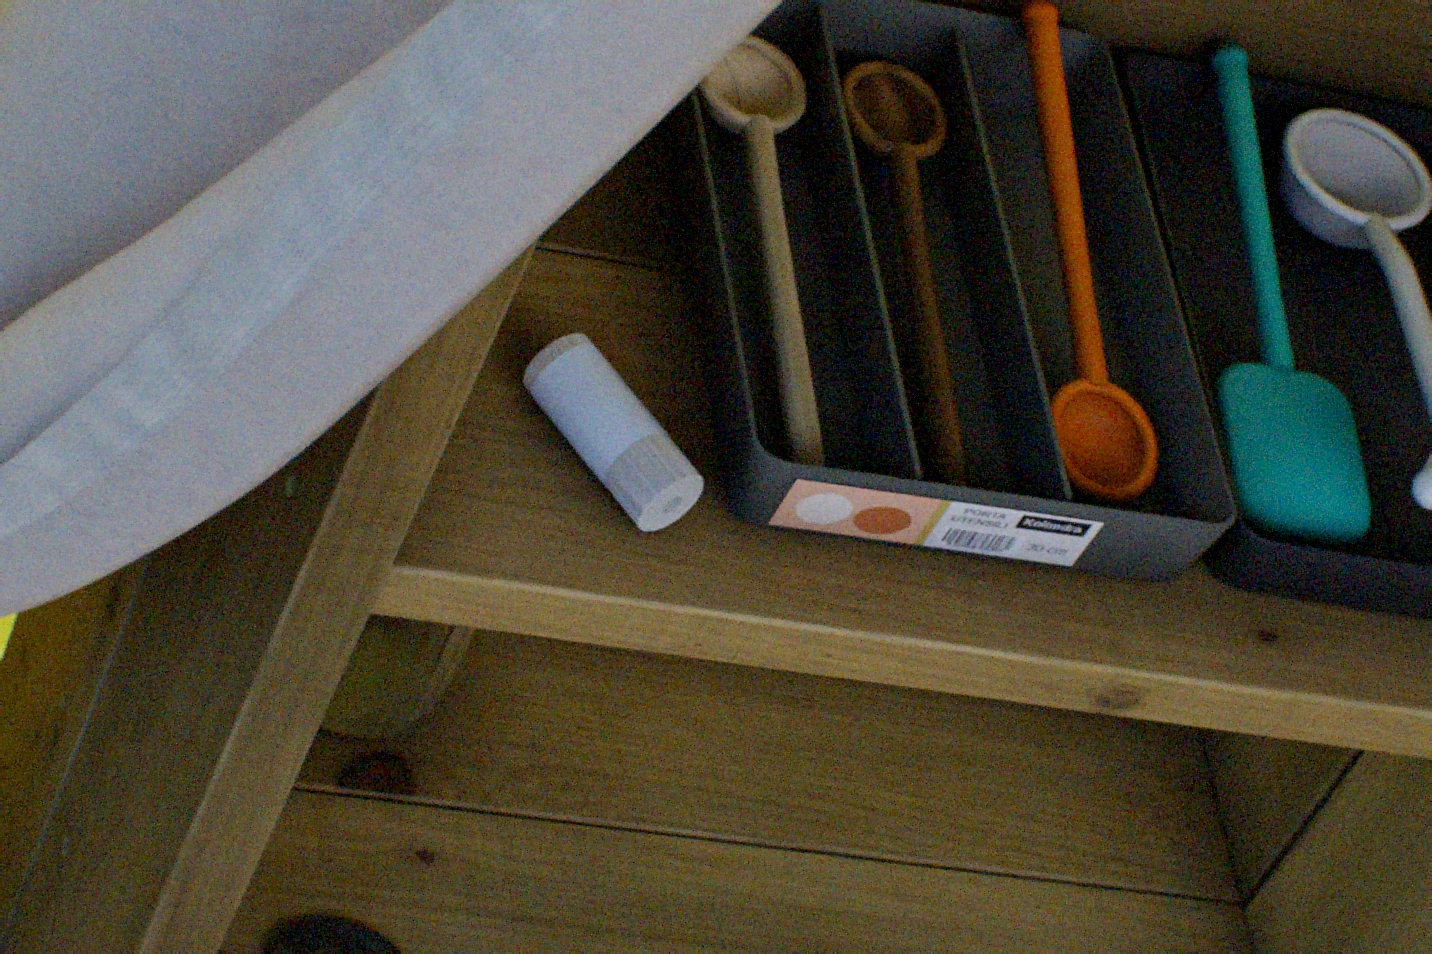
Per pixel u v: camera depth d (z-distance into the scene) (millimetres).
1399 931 1956
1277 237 1852
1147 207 1760
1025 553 1637
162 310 1093
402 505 1499
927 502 1600
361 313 1007
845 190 1718
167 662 1731
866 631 1595
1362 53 1880
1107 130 1807
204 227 1050
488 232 931
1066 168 1753
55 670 1985
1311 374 1759
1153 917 2084
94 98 1217
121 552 1301
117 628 1849
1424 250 1885
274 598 1557
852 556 1620
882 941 2009
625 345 1655
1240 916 2106
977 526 1617
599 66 833
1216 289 1811
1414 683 1687
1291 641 1678
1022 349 1685
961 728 2127
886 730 2107
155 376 1127
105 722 1844
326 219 964
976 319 1736
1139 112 1815
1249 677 1654
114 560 1315
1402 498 1759
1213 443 1669
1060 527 1623
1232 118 1825
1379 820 1991
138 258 1100
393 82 895
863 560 1621
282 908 1894
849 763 2082
